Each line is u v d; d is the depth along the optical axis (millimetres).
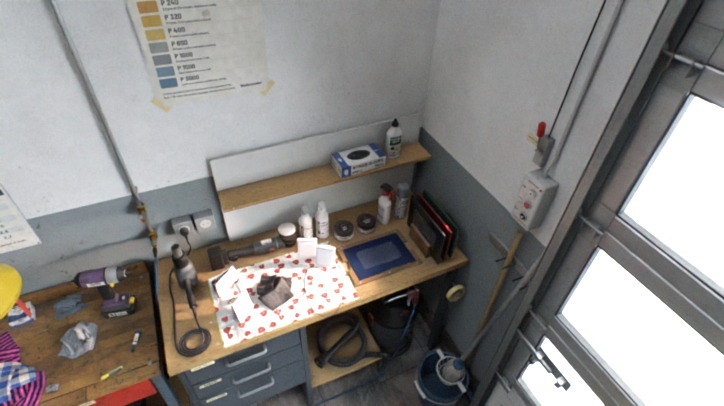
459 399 2453
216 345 1691
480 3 1586
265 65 1643
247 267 1987
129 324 1803
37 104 1398
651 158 1093
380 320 2486
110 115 1517
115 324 1800
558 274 1506
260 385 2005
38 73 1345
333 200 2232
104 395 1640
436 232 1945
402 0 1721
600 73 1217
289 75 1715
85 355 1694
